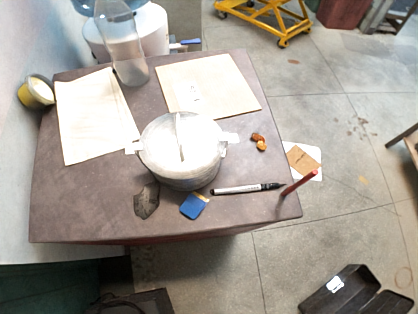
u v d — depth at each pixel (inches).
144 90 20.84
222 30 72.63
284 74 63.72
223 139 13.97
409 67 66.50
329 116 57.62
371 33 72.91
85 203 16.73
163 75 21.32
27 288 22.83
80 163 18.07
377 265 42.00
